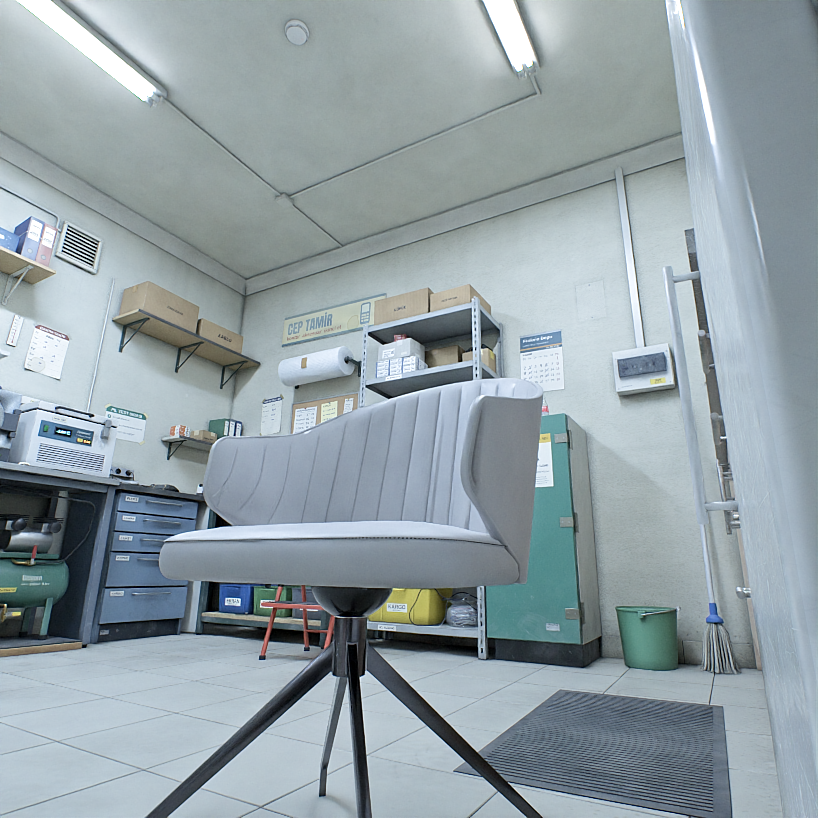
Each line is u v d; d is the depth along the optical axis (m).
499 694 1.842
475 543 0.659
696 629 2.500
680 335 0.688
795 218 0.207
